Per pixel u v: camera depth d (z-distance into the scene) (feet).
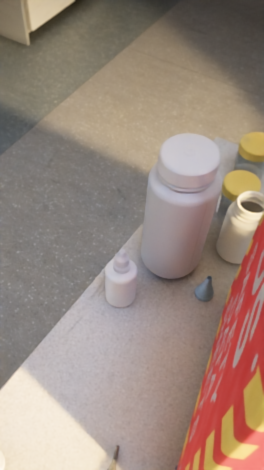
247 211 1.611
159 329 1.696
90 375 1.614
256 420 0.530
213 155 1.374
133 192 5.615
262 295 0.791
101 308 1.755
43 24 7.755
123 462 1.454
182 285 1.793
